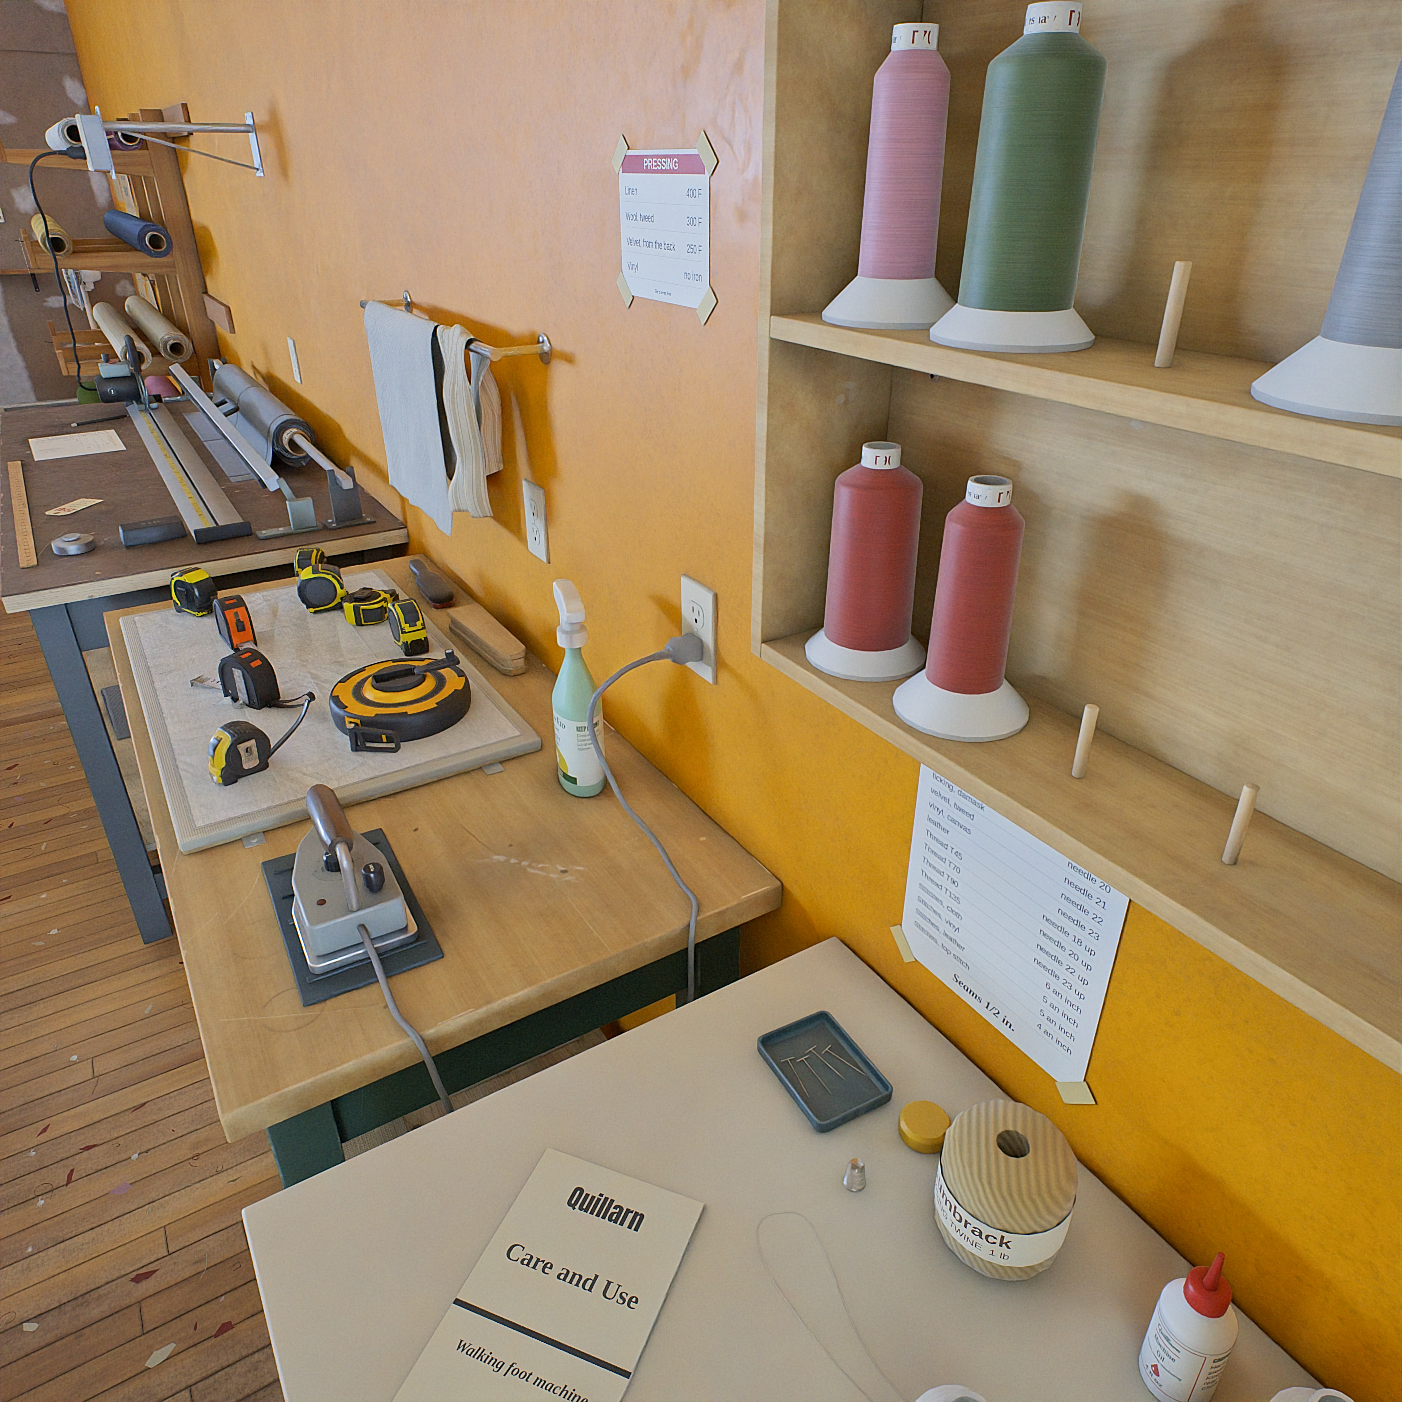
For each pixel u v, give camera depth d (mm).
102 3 4348
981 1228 706
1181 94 532
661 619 1239
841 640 756
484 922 1083
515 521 1593
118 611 1834
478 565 1813
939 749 661
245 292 3140
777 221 665
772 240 669
